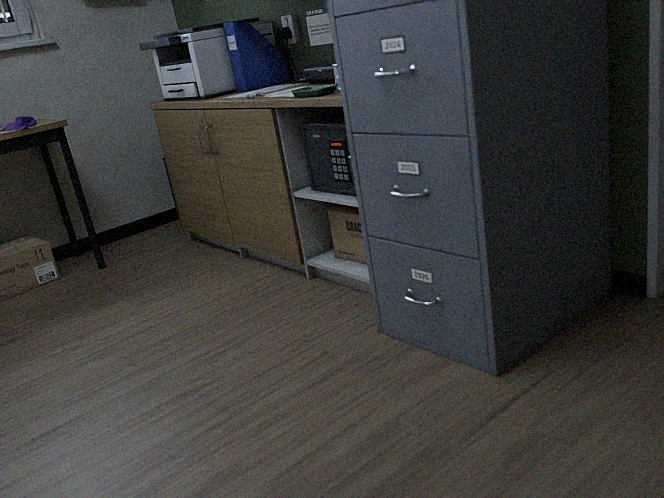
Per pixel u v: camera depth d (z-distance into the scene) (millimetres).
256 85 2851
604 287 2018
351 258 2449
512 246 1650
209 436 1665
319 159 2319
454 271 1690
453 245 1660
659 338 1753
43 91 3249
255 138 2484
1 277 2938
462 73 1451
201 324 2341
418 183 1681
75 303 2767
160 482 1520
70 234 3397
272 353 2039
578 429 1453
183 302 2573
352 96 1763
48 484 1585
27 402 2000
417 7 1484
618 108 1847
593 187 1869
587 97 1766
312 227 2539
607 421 1463
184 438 1675
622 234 1973
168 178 3680
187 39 2743
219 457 1574
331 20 1723
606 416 1480
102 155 3495
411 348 1924
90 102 3408
